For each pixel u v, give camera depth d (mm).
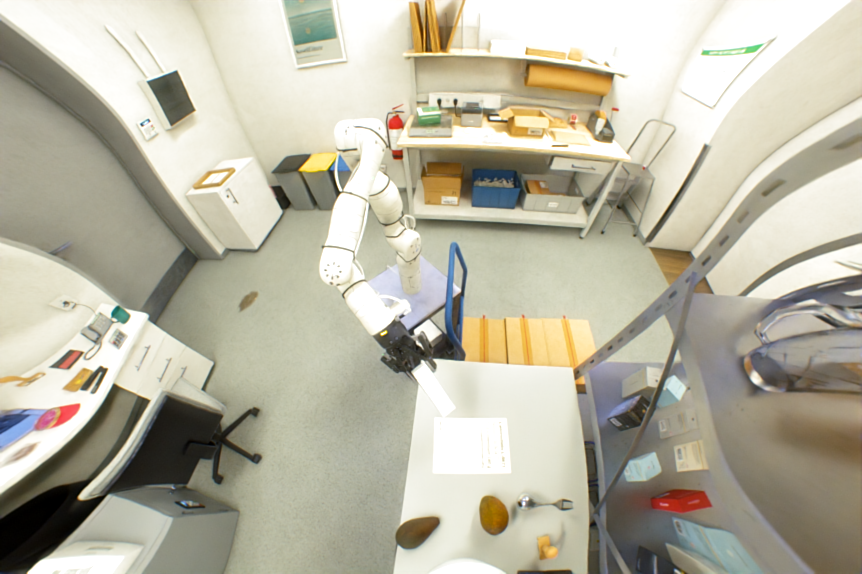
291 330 1925
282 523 1146
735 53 1134
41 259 973
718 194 1684
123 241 1623
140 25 1232
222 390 1631
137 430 663
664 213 2019
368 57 1911
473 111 1891
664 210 2019
